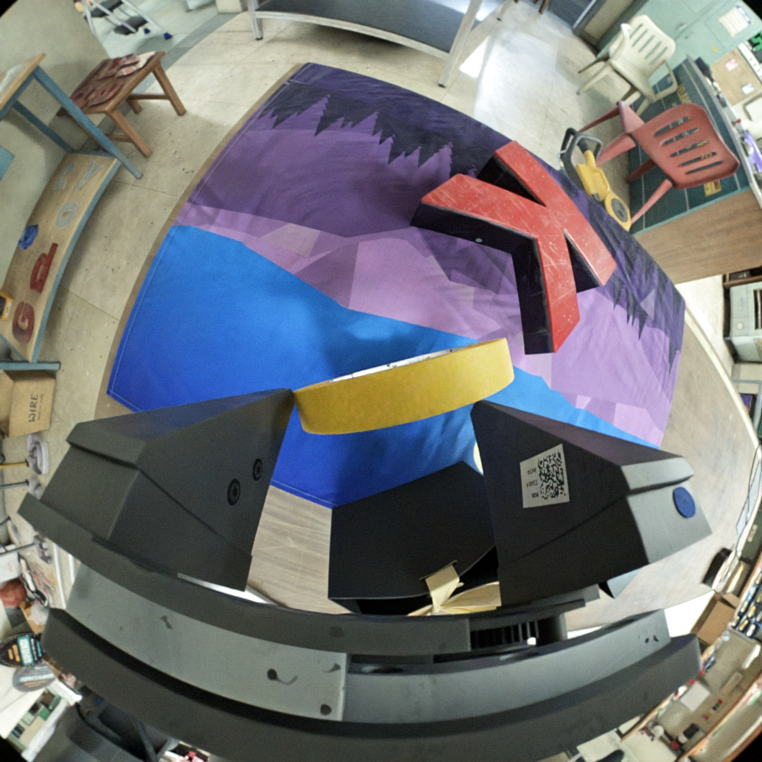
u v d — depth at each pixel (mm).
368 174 204
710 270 913
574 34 1210
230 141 186
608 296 238
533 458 72
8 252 558
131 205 853
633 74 766
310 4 685
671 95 693
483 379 100
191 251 187
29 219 583
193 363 191
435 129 211
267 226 195
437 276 213
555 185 184
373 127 203
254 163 191
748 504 369
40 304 633
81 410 847
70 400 835
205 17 787
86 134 617
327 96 196
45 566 765
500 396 222
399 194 208
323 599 208
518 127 1084
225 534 65
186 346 189
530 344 213
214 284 191
